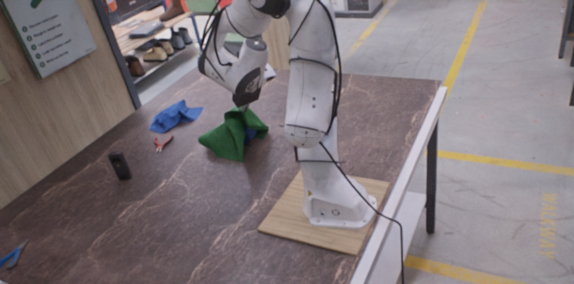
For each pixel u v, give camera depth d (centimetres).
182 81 235.2
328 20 102.8
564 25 364.3
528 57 390.5
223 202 149.6
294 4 102.0
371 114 181.4
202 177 162.9
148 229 144.0
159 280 125.8
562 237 227.9
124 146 189.0
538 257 220.2
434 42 444.4
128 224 147.4
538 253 222.1
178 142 185.3
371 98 192.0
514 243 229.2
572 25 365.4
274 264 124.5
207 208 148.2
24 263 139.4
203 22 604.4
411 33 471.2
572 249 221.1
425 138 163.2
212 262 128.4
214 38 125.2
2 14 166.0
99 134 211.0
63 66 187.6
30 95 179.4
